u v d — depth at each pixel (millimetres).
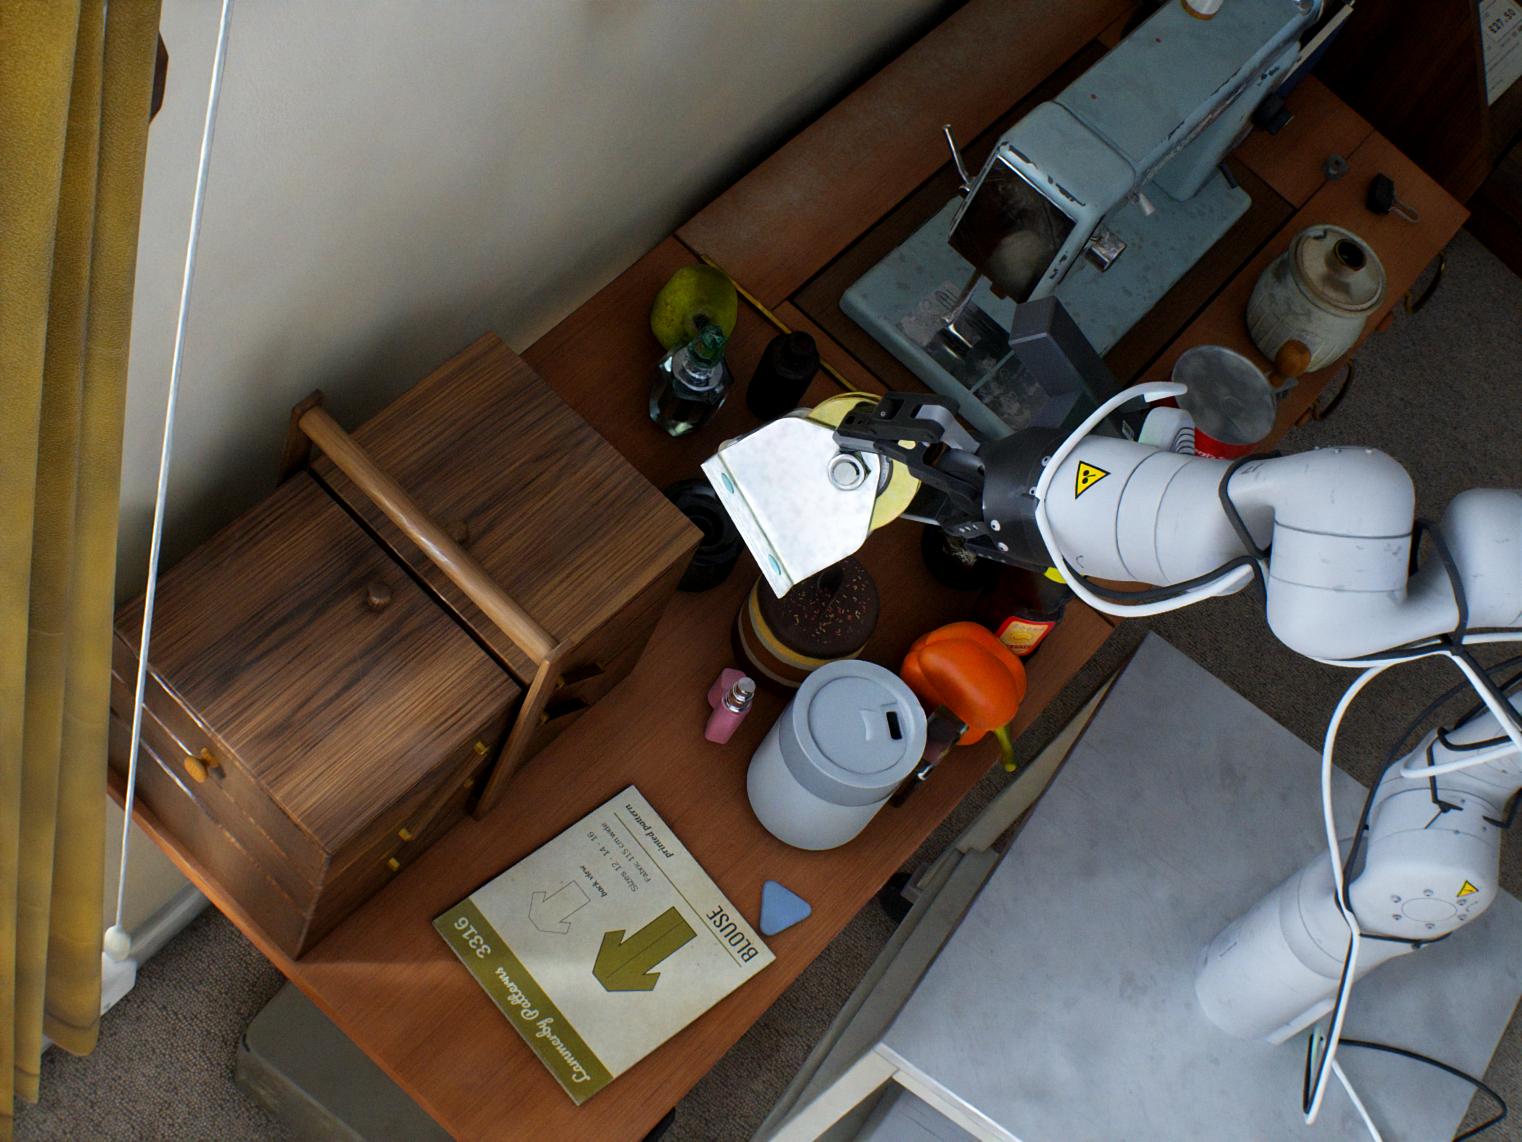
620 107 1570
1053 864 1764
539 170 1532
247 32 1068
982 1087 1655
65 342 683
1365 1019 1761
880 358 1804
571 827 1536
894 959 2146
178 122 1077
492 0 1270
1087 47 2052
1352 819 1854
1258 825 1828
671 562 1438
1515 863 2639
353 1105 2035
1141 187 1679
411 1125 2039
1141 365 1869
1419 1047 1760
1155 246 1904
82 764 992
